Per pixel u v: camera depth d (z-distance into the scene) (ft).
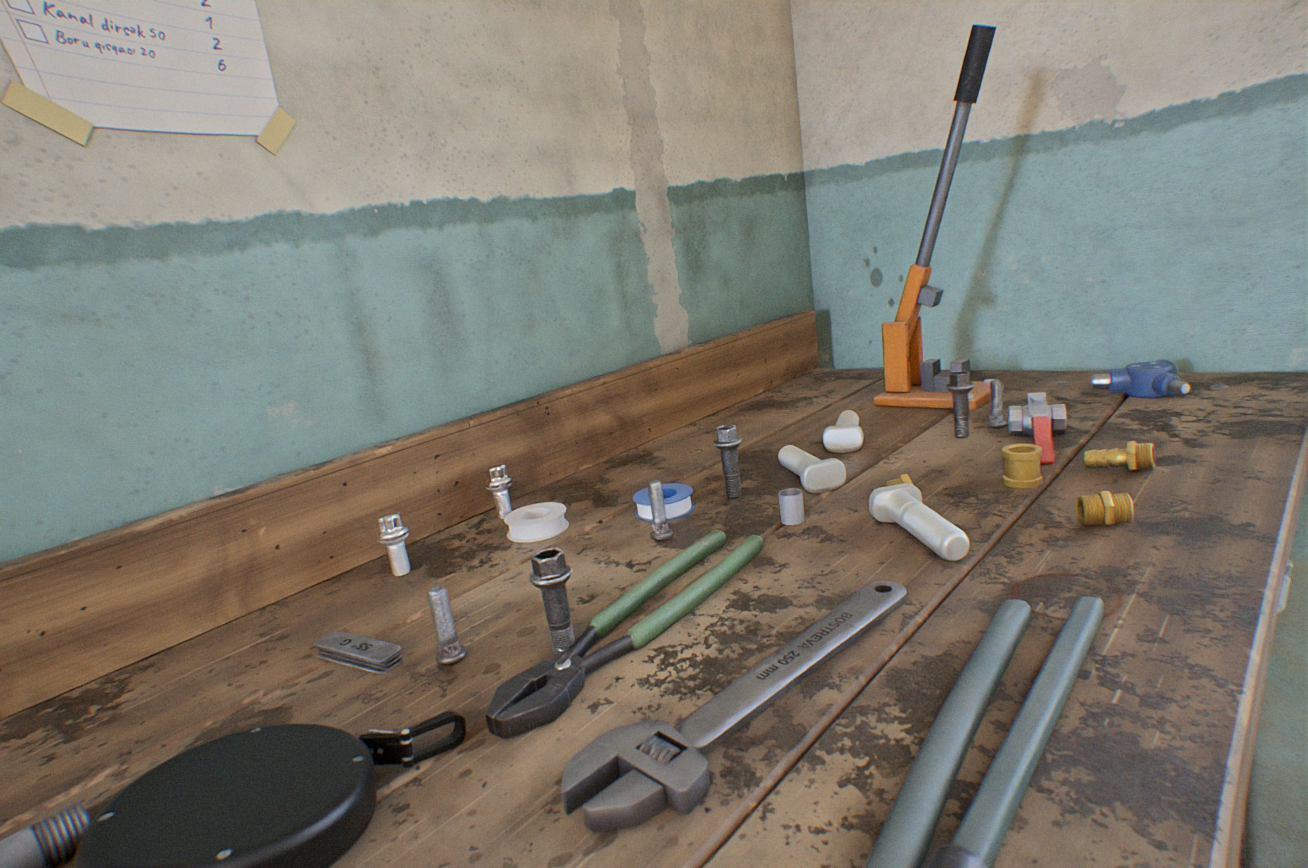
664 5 3.010
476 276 2.459
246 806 1.028
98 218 1.716
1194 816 0.950
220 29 1.863
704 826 1.039
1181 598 1.413
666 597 1.697
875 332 3.842
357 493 2.113
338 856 1.025
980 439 2.460
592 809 1.038
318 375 2.107
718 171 3.339
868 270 3.774
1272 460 1.975
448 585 1.926
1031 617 1.423
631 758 1.125
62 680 1.654
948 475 2.188
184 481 1.880
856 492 2.157
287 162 2.003
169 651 1.783
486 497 2.432
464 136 2.390
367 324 2.200
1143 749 1.063
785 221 3.758
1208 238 2.873
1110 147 2.988
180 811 1.024
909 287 2.920
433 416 2.381
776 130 3.641
